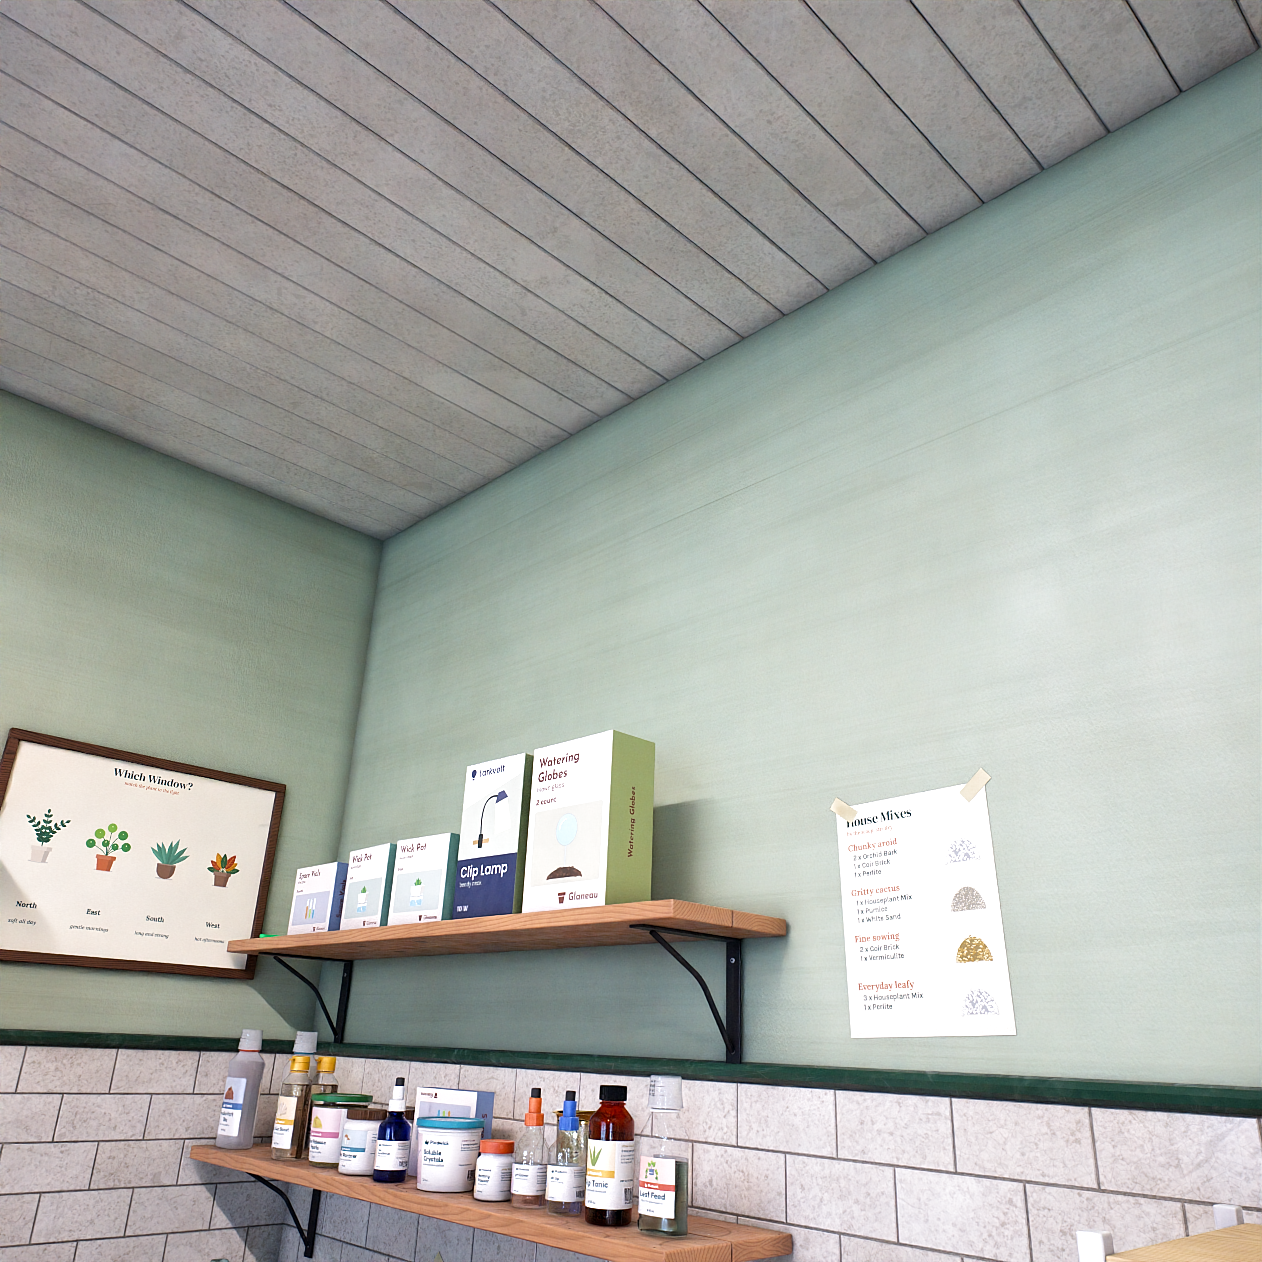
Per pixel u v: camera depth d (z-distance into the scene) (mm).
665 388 1893
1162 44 1233
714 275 1629
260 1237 1948
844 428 1541
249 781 2141
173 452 2194
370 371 1899
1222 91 1254
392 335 1803
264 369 1906
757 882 1409
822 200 1477
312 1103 1767
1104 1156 1004
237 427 2092
